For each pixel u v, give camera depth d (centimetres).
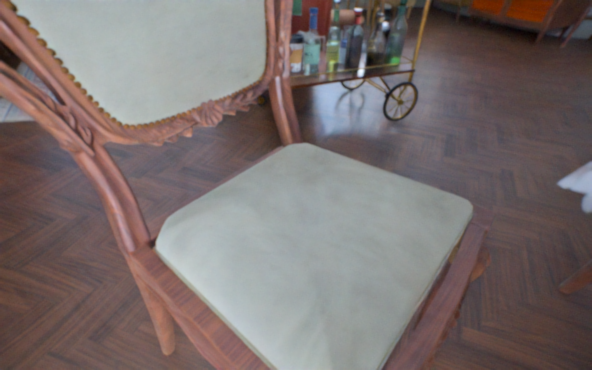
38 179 137.3
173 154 154.9
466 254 53.1
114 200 47.9
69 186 134.4
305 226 48.5
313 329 37.2
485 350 87.3
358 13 153.9
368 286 42.0
